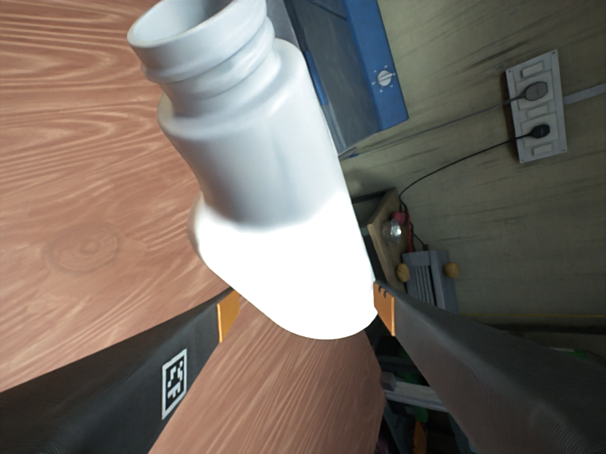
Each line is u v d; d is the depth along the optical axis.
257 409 0.423
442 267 0.932
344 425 0.608
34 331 0.241
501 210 0.995
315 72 0.605
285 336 0.500
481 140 0.927
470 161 0.971
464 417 0.066
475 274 1.153
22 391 0.054
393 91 0.904
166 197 0.358
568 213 0.905
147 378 0.065
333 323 0.155
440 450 1.832
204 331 0.101
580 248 0.933
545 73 0.754
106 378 0.058
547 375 0.053
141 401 0.062
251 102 0.051
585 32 0.711
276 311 0.140
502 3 0.758
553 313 1.074
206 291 0.384
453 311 0.968
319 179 0.070
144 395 0.063
